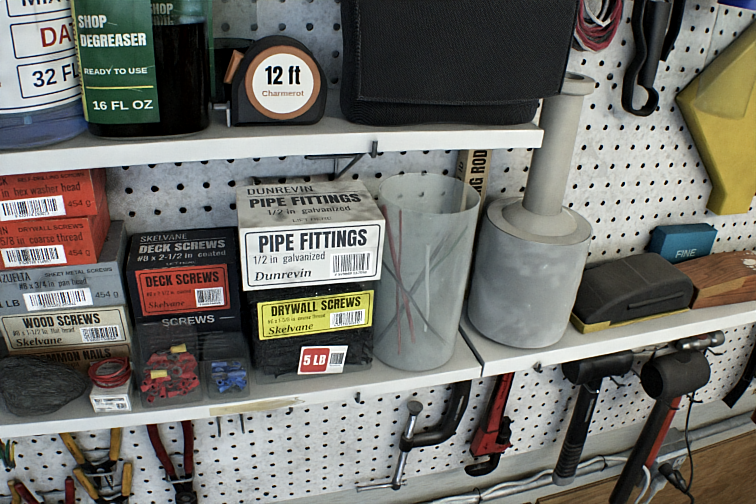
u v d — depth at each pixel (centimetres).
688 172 71.3
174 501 76.0
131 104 36.3
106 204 51.4
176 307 51.8
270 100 40.3
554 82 43.7
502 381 77.0
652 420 84.6
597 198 69.0
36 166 36.0
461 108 43.6
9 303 45.9
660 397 78.1
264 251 45.8
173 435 69.7
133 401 50.1
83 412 48.2
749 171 70.5
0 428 45.6
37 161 35.9
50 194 42.7
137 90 35.9
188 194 54.7
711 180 72.7
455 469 93.4
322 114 42.1
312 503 87.9
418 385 56.4
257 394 52.3
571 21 41.5
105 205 51.0
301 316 50.6
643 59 57.6
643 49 57.2
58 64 34.6
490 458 86.3
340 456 80.0
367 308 52.3
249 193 50.2
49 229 43.8
